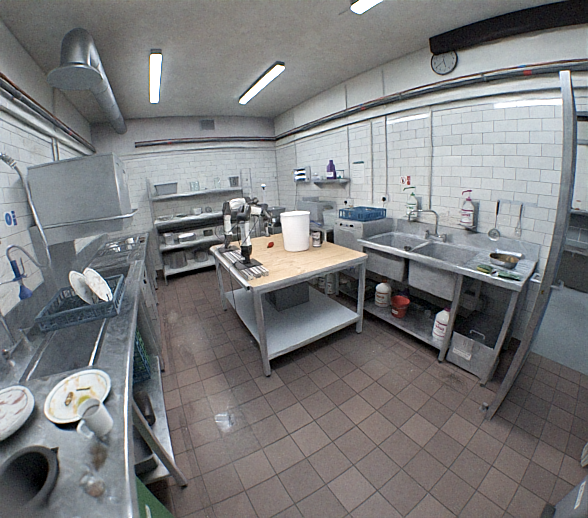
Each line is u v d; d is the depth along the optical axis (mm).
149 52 1623
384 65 2215
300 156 4067
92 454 444
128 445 496
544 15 762
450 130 1855
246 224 1802
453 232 2076
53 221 1277
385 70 2229
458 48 1460
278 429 1376
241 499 935
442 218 2161
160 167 3759
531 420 1034
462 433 1133
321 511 862
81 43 941
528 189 1406
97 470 405
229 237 2316
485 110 1524
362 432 1299
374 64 2251
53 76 915
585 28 623
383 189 2732
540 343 1671
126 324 1113
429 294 2459
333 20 1477
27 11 639
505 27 1031
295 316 2316
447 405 1365
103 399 621
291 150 4269
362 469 1062
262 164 4709
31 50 978
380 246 2116
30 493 390
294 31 1639
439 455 1041
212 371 1923
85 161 1308
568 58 827
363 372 1815
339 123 3013
